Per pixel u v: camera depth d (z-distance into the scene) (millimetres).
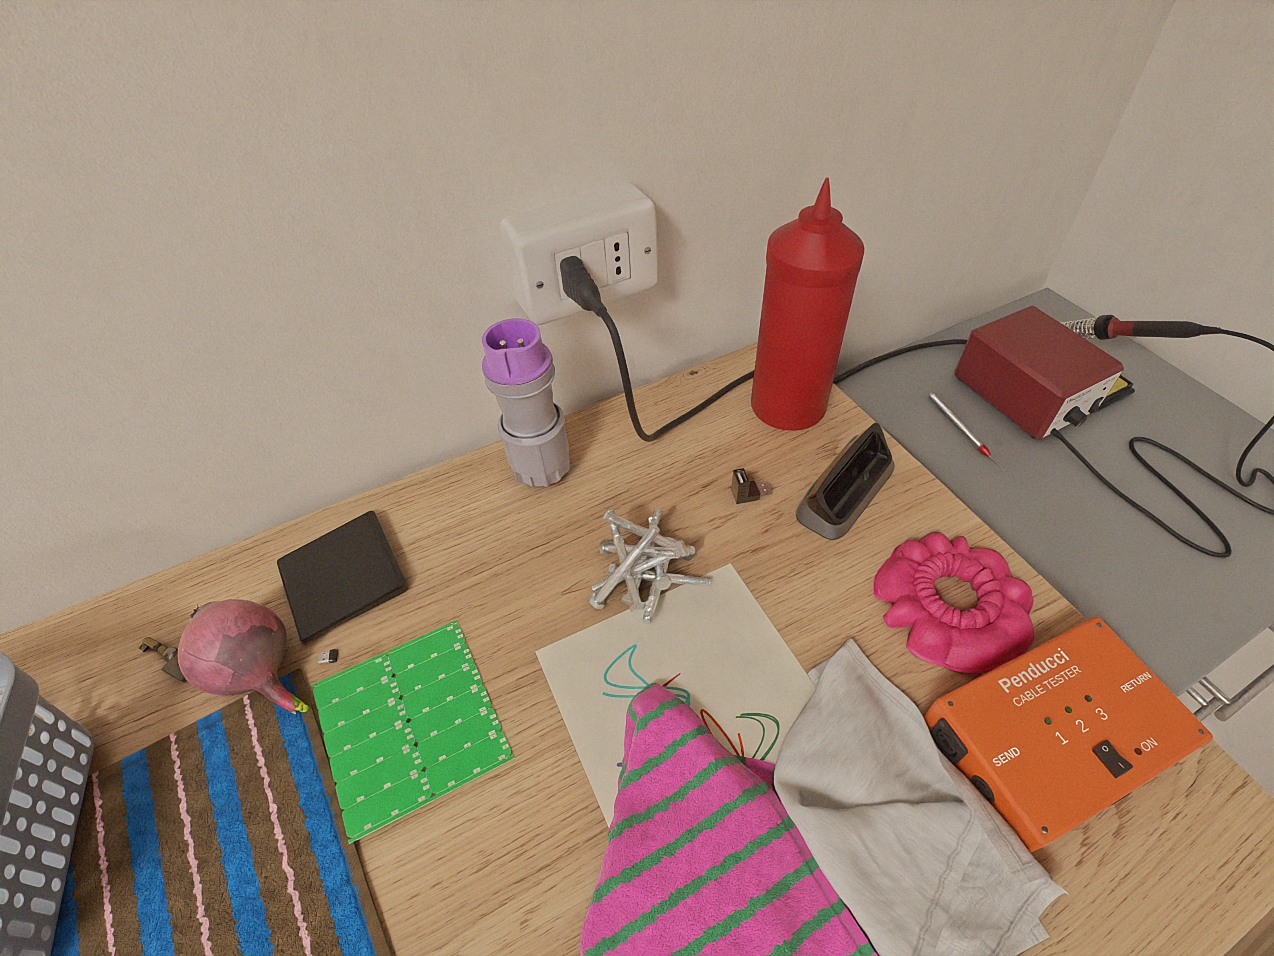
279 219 457
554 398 699
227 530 614
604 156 540
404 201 489
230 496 591
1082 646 451
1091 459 746
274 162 432
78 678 511
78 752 446
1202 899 384
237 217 443
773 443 647
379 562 560
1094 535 678
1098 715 420
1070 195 890
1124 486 718
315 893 405
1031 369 736
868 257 781
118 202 404
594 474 630
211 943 388
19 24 329
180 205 422
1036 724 418
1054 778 396
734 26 515
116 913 399
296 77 405
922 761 444
